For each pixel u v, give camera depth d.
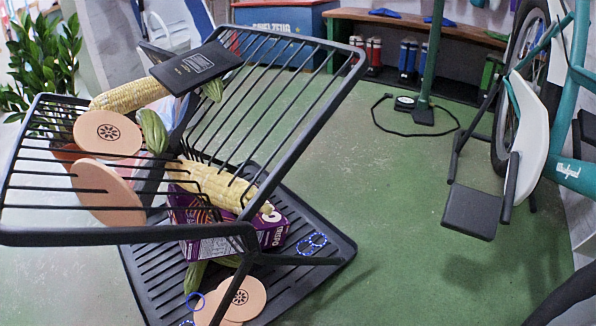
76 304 0.454
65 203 0.703
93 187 0.229
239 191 0.324
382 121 0.970
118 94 0.359
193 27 1.336
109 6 0.956
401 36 1.329
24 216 0.656
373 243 0.579
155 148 0.326
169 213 0.510
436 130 0.919
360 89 1.195
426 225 0.606
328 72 1.349
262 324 0.447
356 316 0.458
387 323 0.442
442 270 0.513
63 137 0.737
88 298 0.470
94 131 0.300
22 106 0.590
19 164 0.915
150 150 0.334
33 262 0.524
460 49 1.204
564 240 0.518
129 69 1.197
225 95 1.209
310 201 0.683
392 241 0.579
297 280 0.517
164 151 0.344
